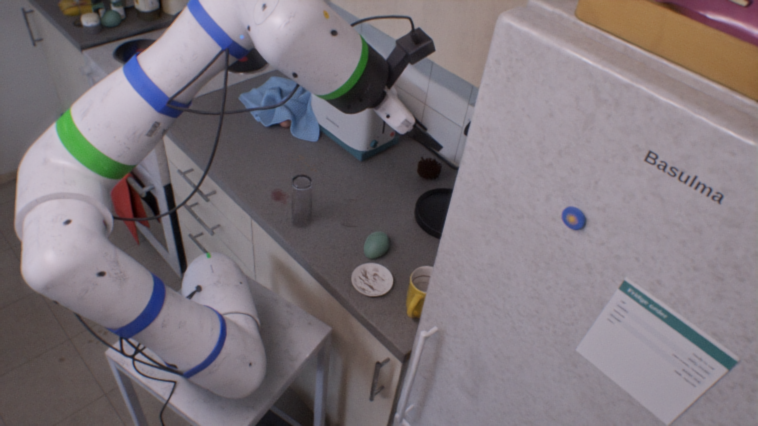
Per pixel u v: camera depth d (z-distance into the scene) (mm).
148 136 833
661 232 643
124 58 1989
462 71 1134
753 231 567
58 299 746
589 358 807
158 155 1890
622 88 605
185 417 1205
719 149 558
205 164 1615
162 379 1184
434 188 1645
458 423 1160
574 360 834
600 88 623
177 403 1202
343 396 1653
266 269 1669
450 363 1085
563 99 663
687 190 600
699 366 679
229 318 1079
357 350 1450
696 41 591
